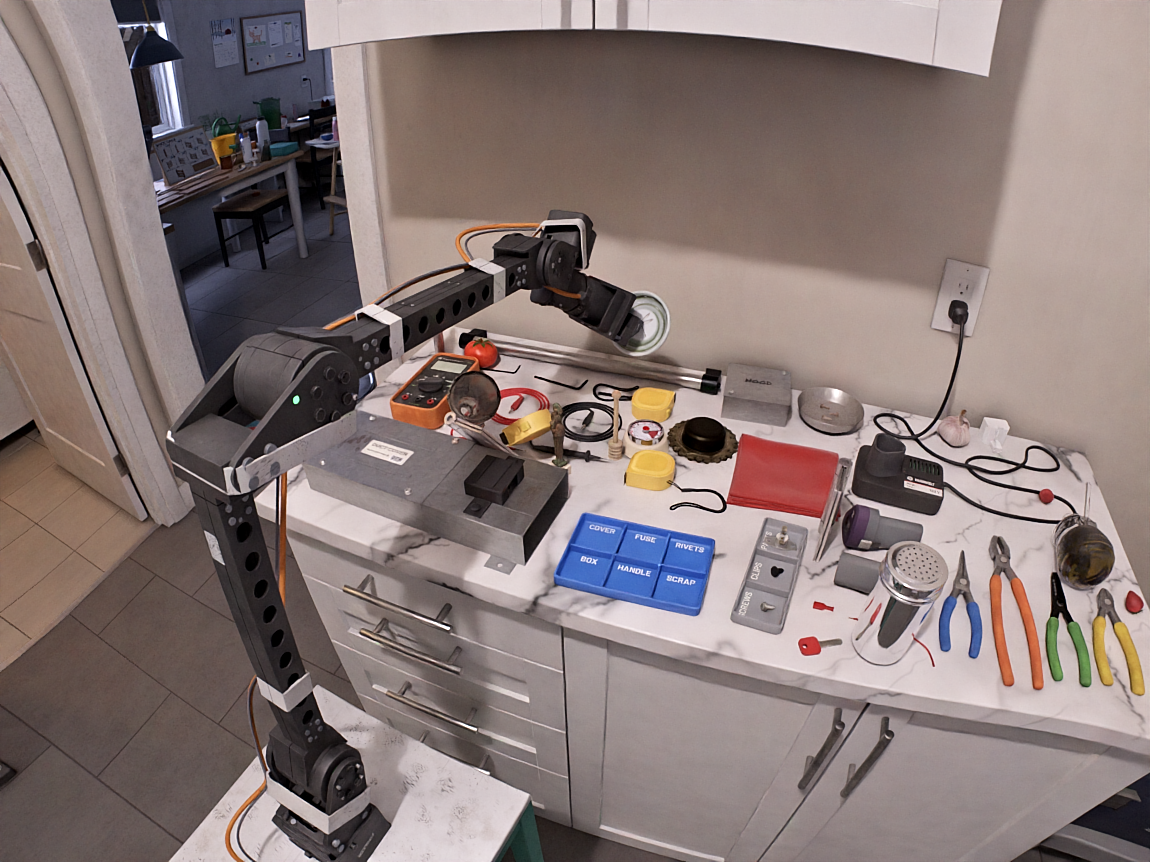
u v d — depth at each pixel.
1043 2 0.625
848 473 0.727
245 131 4.619
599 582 0.727
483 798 0.677
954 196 0.809
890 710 0.647
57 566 1.788
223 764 1.306
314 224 4.823
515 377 1.101
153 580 1.790
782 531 0.772
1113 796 0.842
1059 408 0.900
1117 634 0.606
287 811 0.548
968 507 0.820
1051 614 0.641
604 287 0.889
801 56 0.787
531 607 0.716
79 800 1.177
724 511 0.828
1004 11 0.647
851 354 1.003
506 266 0.690
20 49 1.201
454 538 0.776
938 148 0.783
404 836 0.627
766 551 0.751
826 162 0.858
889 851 0.860
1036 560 0.726
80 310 1.511
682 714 0.797
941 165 0.794
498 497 0.758
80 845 1.105
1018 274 0.826
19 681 1.416
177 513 2.019
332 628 1.015
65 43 1.199
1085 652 0.584
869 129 0.808
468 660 0.892
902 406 1.015
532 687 0.870
